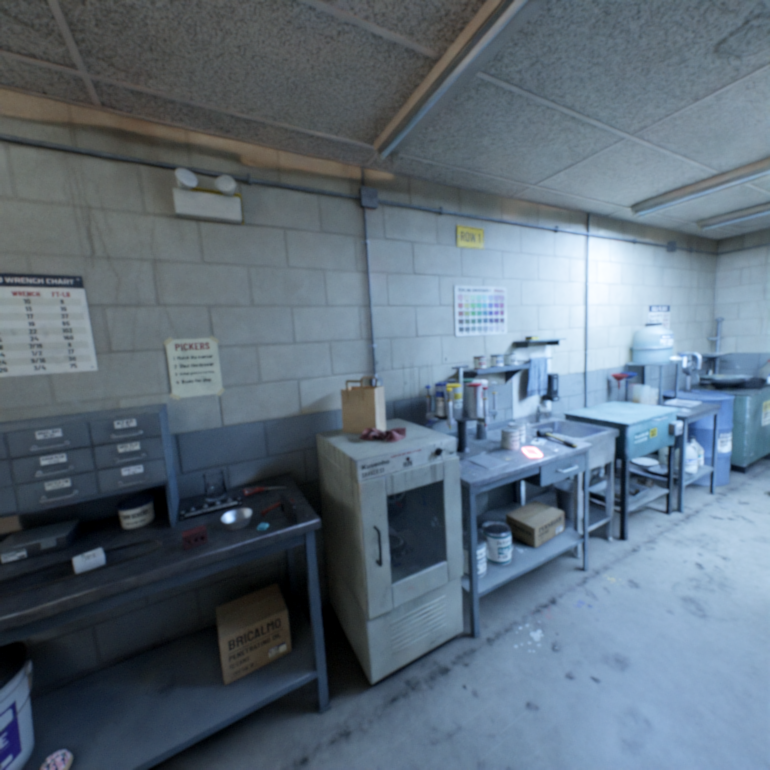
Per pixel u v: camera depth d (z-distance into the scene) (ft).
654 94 5.055
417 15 3.601
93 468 4.163
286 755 4.468
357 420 6.066
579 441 7.384
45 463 3.950
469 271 8.007
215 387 5.619
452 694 5.089
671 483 9.462
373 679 5.127
